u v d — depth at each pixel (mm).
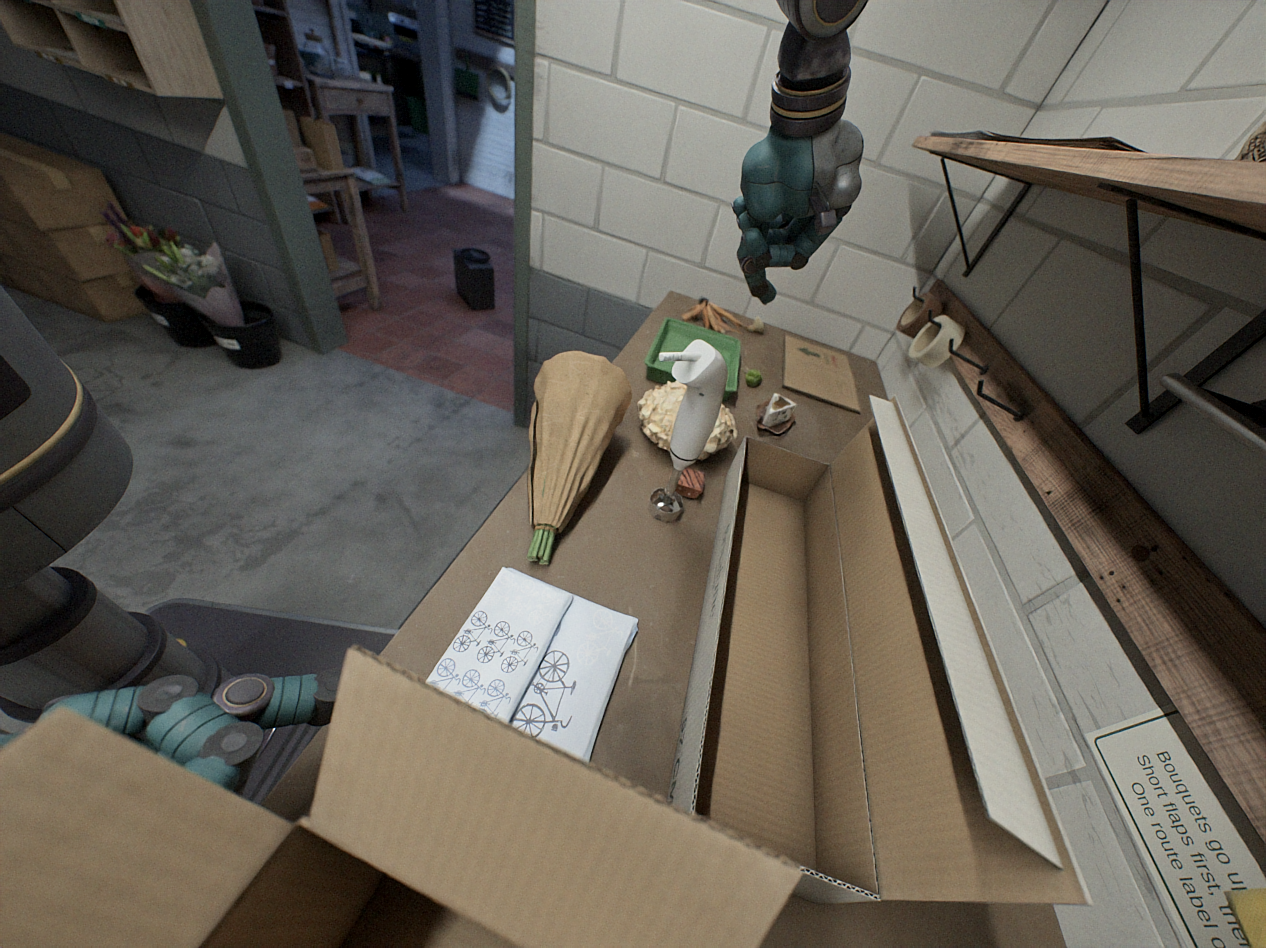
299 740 867
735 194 1307
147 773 163
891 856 339
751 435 959
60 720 147
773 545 723
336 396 1999
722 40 1107
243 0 1435
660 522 706
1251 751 341
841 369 1310
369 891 330
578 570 604
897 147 1146
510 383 2396
